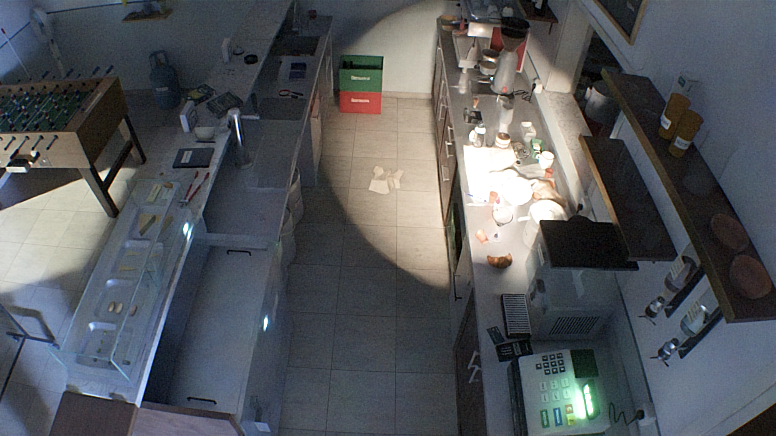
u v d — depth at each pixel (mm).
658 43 1653
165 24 4260
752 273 1050
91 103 3175
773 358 1001
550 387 1696
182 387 1835
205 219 2434
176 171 2389
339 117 4620
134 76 4683
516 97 3340
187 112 2553
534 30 3271
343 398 2715
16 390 2493
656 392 1577
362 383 2788
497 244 2378
